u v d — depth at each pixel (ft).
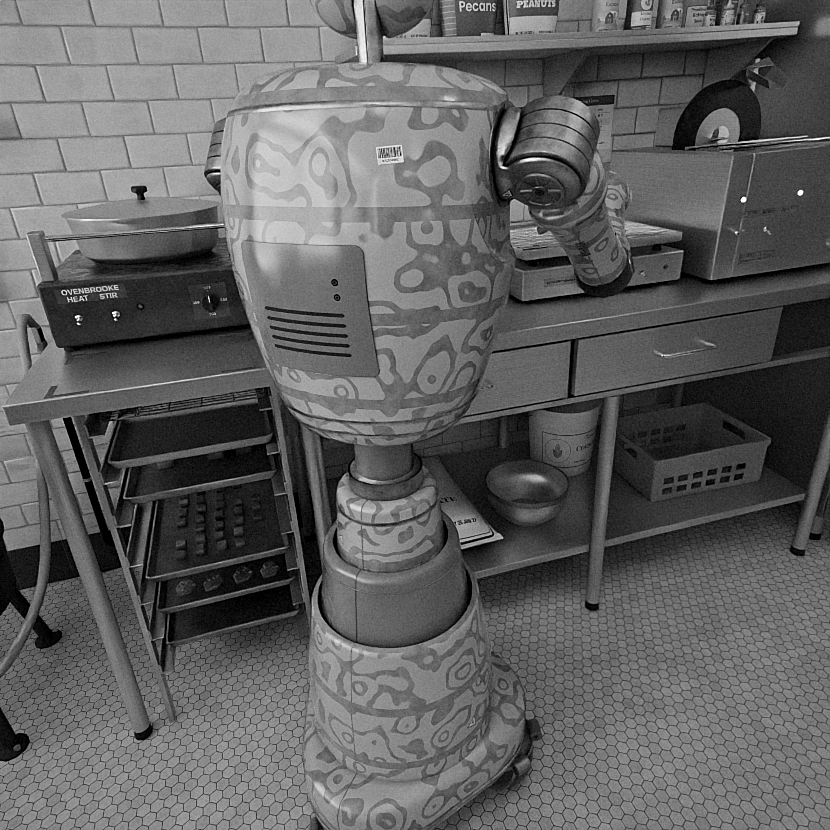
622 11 6.023
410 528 3.230
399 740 3.462
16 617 6.245
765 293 4.830
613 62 6.192
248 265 2.533
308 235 2.313
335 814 3.518
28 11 4.771
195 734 4.928
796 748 4.605
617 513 6.038
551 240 5.023
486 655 3.723
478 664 3.612
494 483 6.192
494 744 3.792
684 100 6.569
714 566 6.383
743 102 5.556
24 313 5.564
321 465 4.390
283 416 6.681
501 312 2.799
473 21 5.262
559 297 5.031
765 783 4.384
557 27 5.905
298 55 5.376
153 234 4.326
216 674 5.443
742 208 4.841
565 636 5.625
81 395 3.644
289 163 2.262
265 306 2.570
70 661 5.684
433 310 2.431
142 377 3.849
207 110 5.342
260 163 2.329
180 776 4.627
